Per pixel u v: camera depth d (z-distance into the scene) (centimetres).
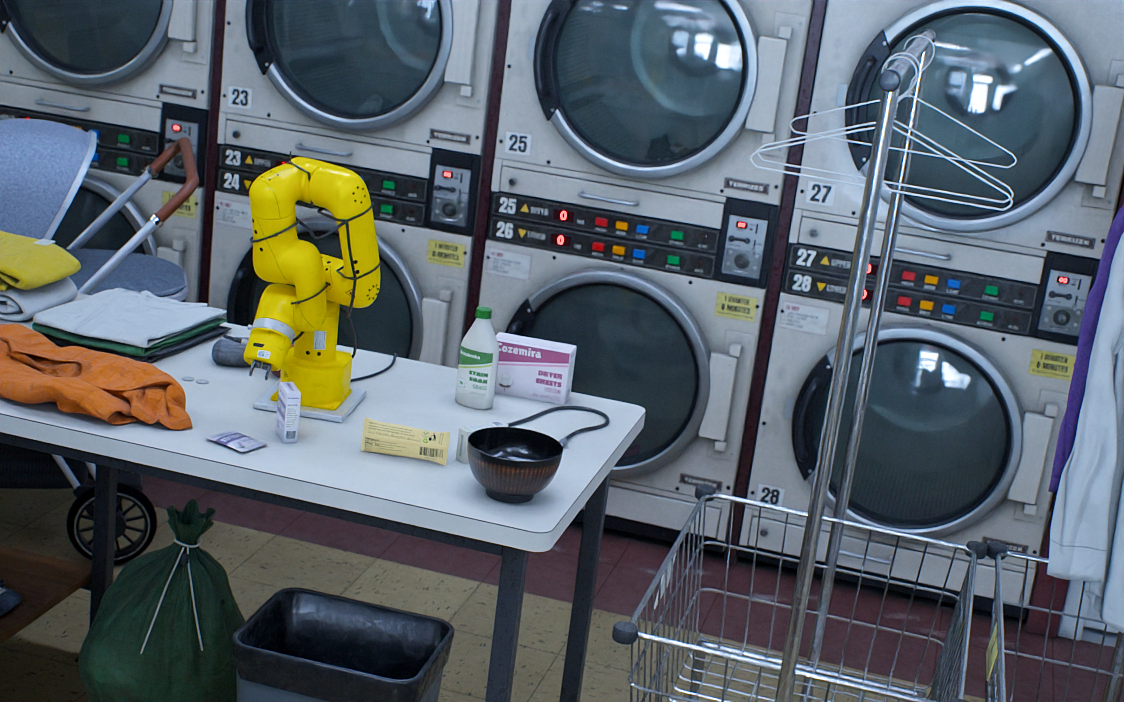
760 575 479.8
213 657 344.6
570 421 328.3
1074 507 269.9
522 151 470.2
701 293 466.2
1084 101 420.9
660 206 462.8
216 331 353.7
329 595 331.9
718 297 465.0
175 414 299.5
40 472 433.4
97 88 502.4
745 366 467.6
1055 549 272.9
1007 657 446.7
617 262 472.1
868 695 416.4
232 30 485.5
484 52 465.7
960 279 445.2
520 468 277.8
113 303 352.3
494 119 471.5
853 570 474.8
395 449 297.6
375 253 304.0
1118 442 266.4
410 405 326.3
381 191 485.1
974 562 320.4
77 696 372.0
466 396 328.7
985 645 452.3
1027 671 439.9
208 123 497.4
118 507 433.4
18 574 377.2
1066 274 437.2
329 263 309.4
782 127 447.9
